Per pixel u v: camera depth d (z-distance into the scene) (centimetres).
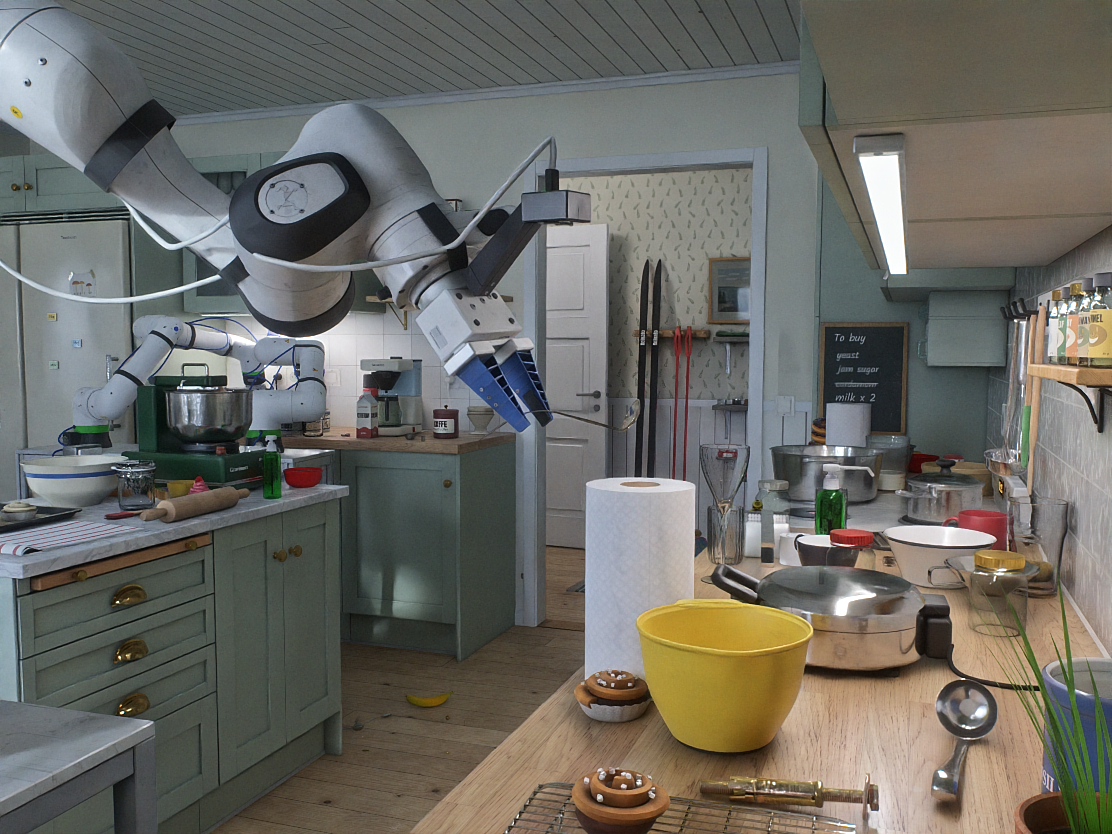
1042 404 194.4
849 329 343.5
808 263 408.3
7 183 465.9
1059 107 68.2
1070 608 148.5
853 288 343.2
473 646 419.1
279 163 81.9
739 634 104.8
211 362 495.3
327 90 451.4
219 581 254.4
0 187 467.4
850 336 343.6
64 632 207.9
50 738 103.8
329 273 84.4
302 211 79.3
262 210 79.2
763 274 413.4
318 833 263.4
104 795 220.8
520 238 81.0
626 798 73.9
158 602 233.8
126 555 221.3
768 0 332.6
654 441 615.1
